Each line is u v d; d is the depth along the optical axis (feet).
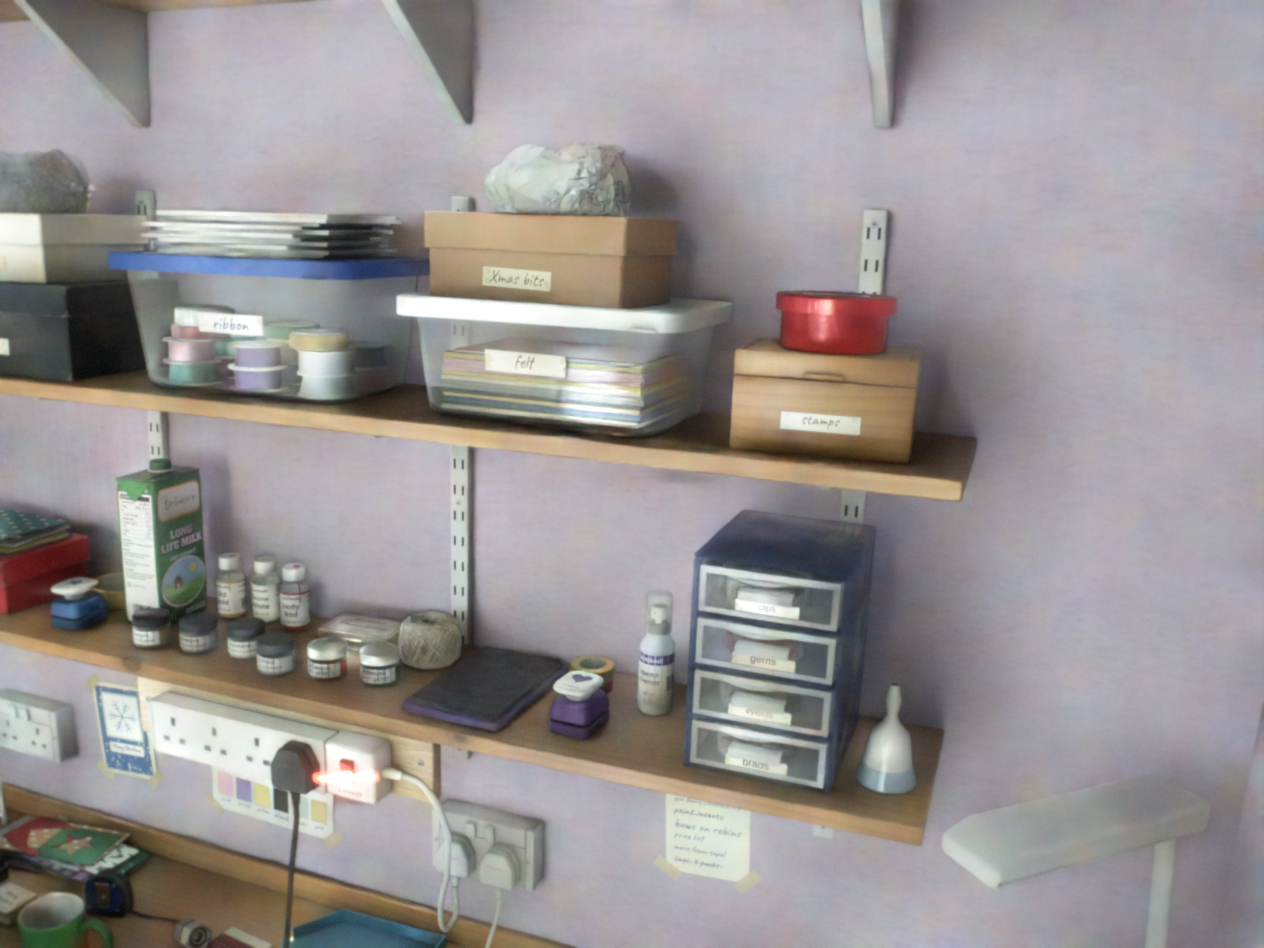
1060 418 3.536
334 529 4.628
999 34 3.366
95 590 4.559
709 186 3.781
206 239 3.754
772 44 3.610
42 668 5.445
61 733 5.371
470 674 4.027
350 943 4.753
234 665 4.146
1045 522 3.619
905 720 3.926
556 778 4.495
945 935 4.040
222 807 5.183
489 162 4.046
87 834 5.355
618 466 4.114
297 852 5.085
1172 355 3.381
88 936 4.717
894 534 3.804
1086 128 3.335
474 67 3.990
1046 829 3.079
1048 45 3.324
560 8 3.834
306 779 3.706
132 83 4.415
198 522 4.603
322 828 4.988
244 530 4.800
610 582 4.225
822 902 4.189
